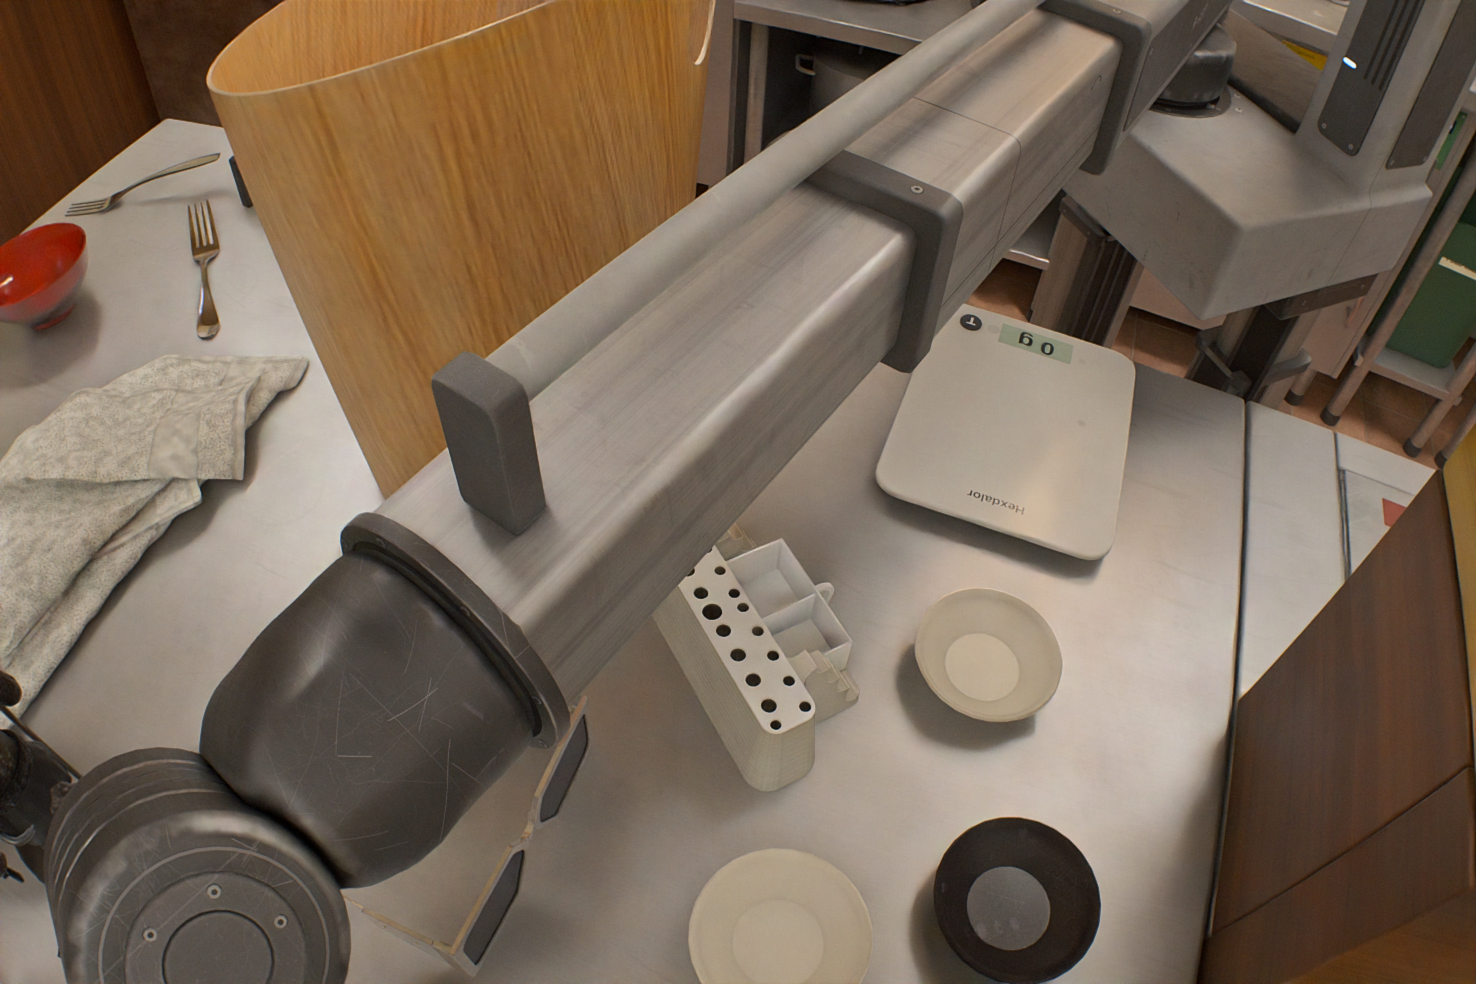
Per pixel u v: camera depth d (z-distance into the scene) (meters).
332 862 0.202
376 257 0.403
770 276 0.314
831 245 0.327
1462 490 0.354
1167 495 0.670
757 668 0.498
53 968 0.416
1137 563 0.630
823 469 0.670
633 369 0.283
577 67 0.354
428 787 0.215
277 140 0.360
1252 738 0.516
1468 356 1.696
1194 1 0.538
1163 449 0.699
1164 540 0.643
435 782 0.217
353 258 0.406
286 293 0.771
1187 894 0.484
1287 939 0.379
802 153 0.285
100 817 0.183
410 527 0.243
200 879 0.176
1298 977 0.356
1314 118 0.670
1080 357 0.733
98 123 2.299
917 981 0.455
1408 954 0.308
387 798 0.207
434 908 0.466
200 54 2.170
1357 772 0.375
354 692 0.208
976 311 0.761
